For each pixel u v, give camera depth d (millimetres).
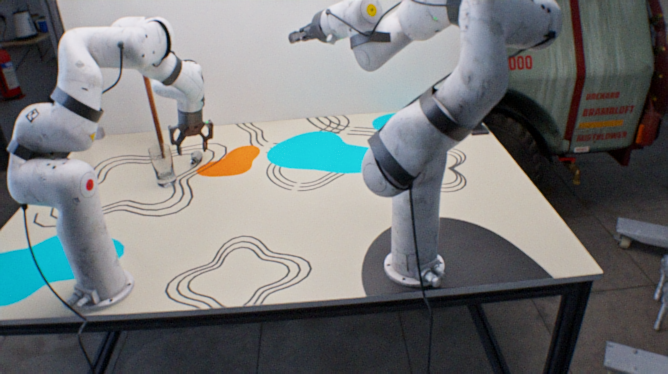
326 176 1443
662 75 2232
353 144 1624
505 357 1891
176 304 1002
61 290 1059
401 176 808
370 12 979
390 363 1913
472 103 750
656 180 2963
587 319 2023
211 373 1924
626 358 1649
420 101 790
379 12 992
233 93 1798
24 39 3732
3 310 1008
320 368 1916
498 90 726
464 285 995
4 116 3752
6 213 3151
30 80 4144
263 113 1840
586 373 1785
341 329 2092
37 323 993
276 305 991
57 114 897
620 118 2160
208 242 1189
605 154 3312
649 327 1947
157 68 1195
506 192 1297
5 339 2132
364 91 1817
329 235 1182
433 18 826
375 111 1856
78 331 1020
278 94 1808
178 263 1123
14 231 1288
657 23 2193
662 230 2271
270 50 1730
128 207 1362
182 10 1650
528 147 2191
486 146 1546
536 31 711
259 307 992
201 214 1304
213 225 1254
